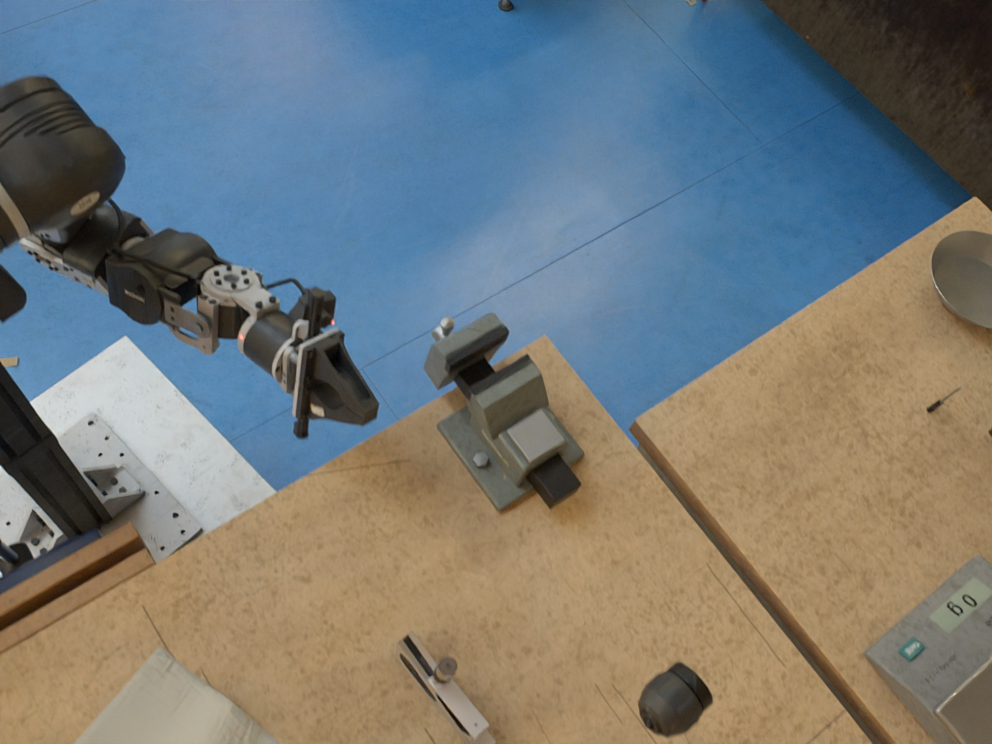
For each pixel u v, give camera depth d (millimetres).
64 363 1958
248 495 1405
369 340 2074
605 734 912
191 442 1429
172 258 943
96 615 899
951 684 934
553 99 2452
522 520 996
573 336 2147
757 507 1038
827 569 1017
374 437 1016
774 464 1064
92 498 1259
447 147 2338
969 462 1099
